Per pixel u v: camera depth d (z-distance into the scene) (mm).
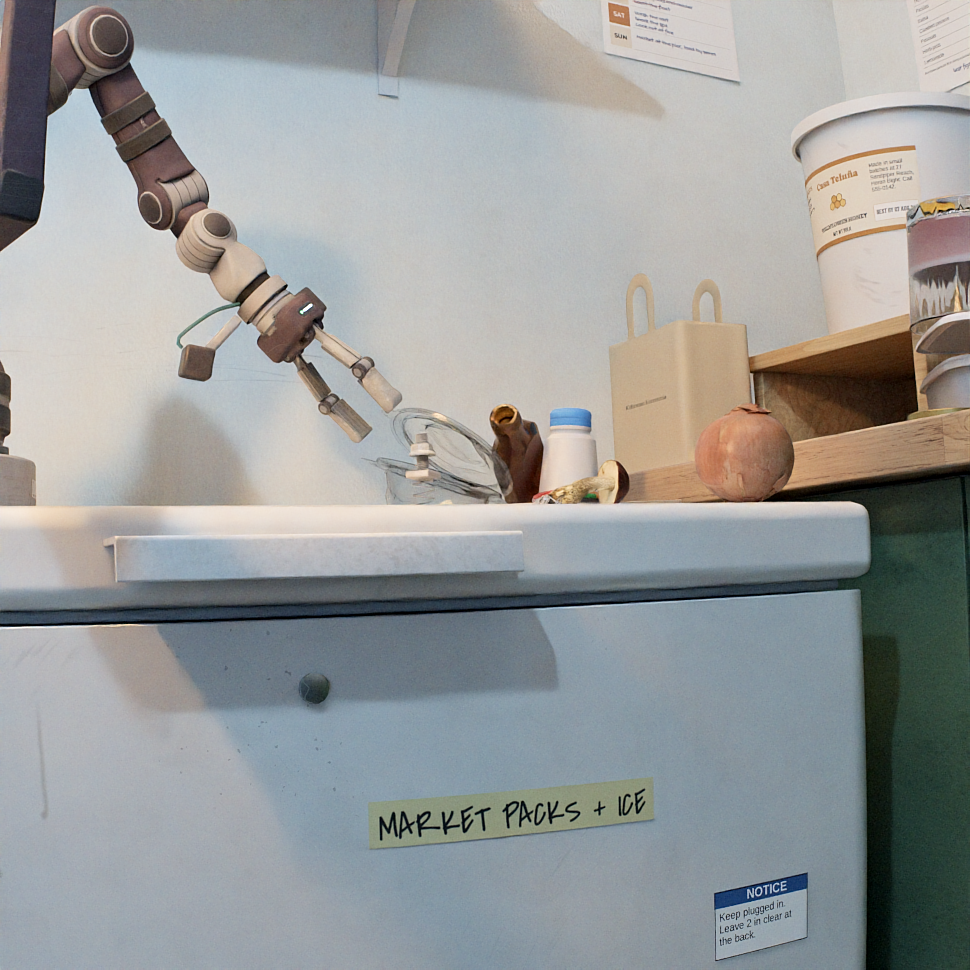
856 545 942
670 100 1662
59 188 1294
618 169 1612
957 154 1328
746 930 871
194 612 743
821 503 941
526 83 1564
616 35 1631
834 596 933
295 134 1420
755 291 1692
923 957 989
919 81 1672
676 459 1438
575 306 1562
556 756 817
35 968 658
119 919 684
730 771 877
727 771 876
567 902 811
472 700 795
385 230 1459
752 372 1512
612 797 832
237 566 698
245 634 735
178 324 1341
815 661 920
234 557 698
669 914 844
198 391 1344
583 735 828
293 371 1394
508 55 1556
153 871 696
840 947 910
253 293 1034
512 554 774
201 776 715
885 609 1051
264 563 705
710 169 1679
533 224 1547
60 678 685
